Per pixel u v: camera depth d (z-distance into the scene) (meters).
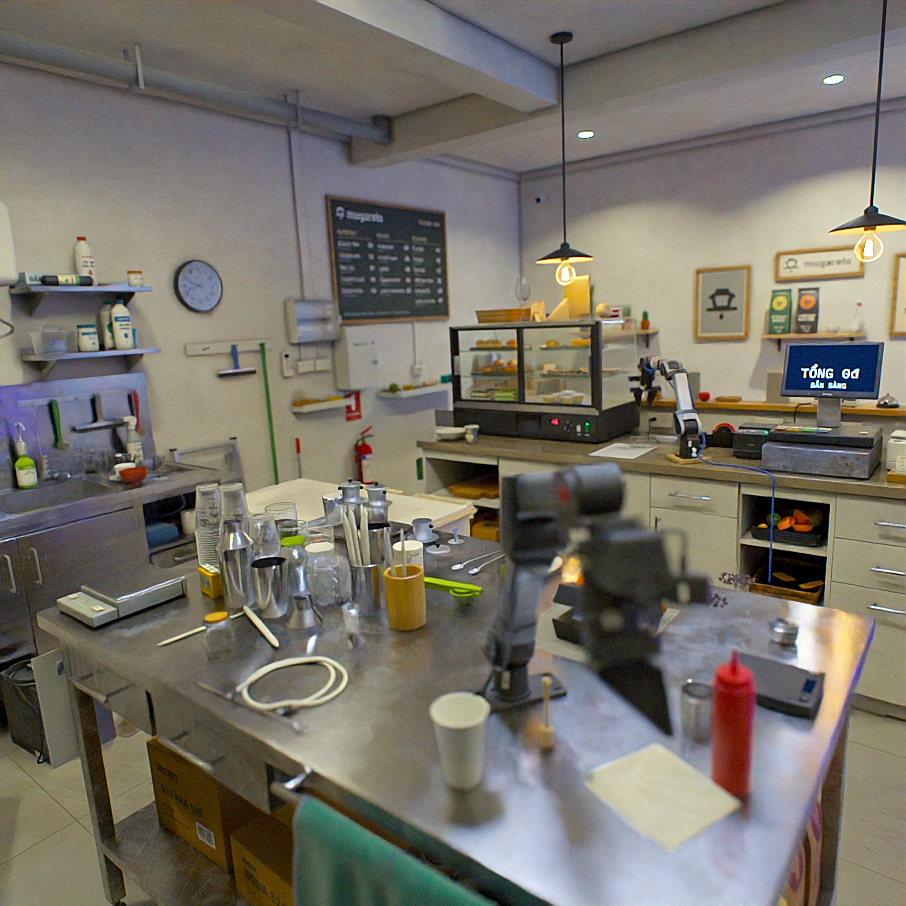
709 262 5.304
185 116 3.653
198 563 1.941
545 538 0.953
